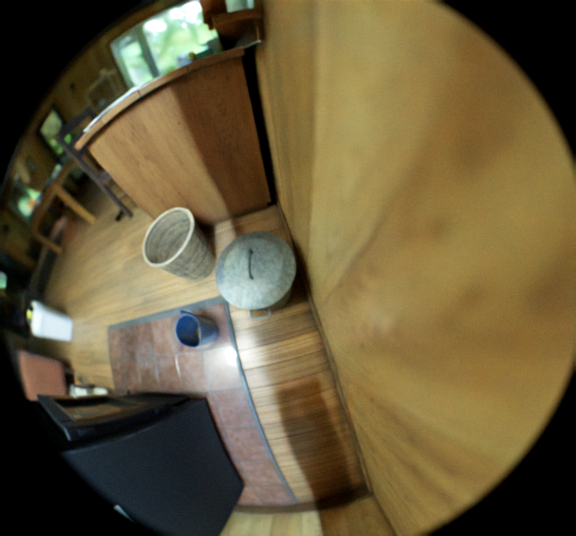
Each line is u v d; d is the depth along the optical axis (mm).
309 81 121
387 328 145
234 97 359
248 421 513
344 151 128
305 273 660
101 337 642
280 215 882
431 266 78
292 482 378
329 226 236
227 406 538
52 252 1086
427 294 86
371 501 218
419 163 64
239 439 475
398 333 127
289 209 581
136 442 154
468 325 55
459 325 62
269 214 887
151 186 513
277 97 247
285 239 825
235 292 469
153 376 573
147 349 625
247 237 539
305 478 387
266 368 612
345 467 401
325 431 493
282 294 472
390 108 62
